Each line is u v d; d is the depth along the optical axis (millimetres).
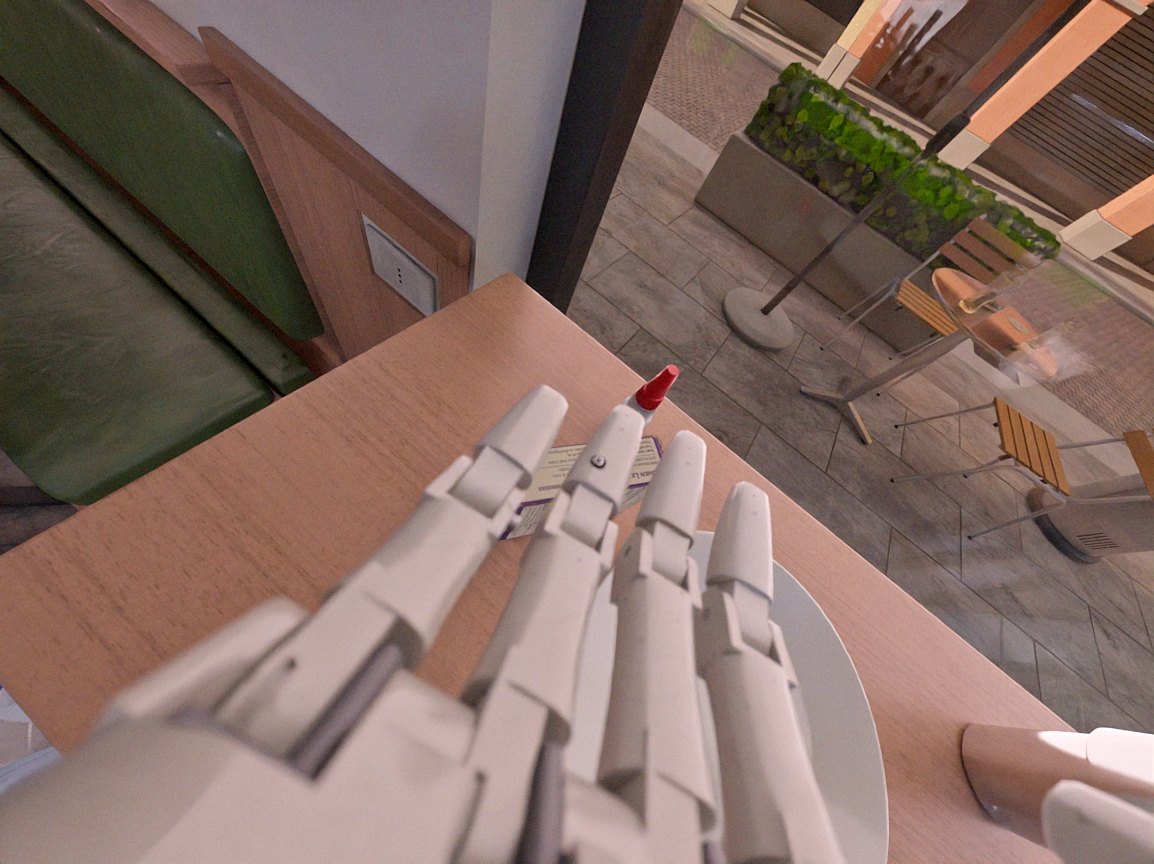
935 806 213
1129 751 178
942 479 2070
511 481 68
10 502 874
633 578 68
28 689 137
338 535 189
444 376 253
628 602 65
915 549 1745
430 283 442
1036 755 204
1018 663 1601
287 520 186
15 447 615
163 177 637
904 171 1503
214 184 540
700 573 228
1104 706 1630
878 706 232
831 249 1805
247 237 592
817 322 2493
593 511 74
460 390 251
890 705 235
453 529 53
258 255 614
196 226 685
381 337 655
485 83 252
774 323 2176
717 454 293
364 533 193
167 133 531
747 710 56
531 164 346
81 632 147
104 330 735
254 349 810
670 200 2705
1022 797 202
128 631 151
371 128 347
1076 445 1718
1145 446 1528
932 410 2392
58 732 134
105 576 157
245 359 833
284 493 191
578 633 51
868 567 283
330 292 667
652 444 189
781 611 230
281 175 499
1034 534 2080
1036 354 1452
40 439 625
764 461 1726
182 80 405
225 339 821
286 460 199
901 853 197
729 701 59
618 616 65
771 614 230
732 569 79
